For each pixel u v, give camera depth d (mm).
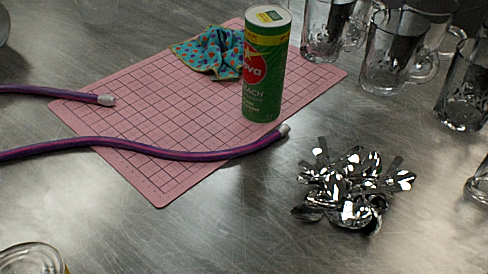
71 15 926
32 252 402
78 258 507
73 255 510
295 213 550
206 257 513
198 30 903
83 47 837
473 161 648
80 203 565
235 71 774
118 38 867
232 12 967
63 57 809
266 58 599
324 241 535
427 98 757
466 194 600
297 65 816
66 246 518
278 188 594
